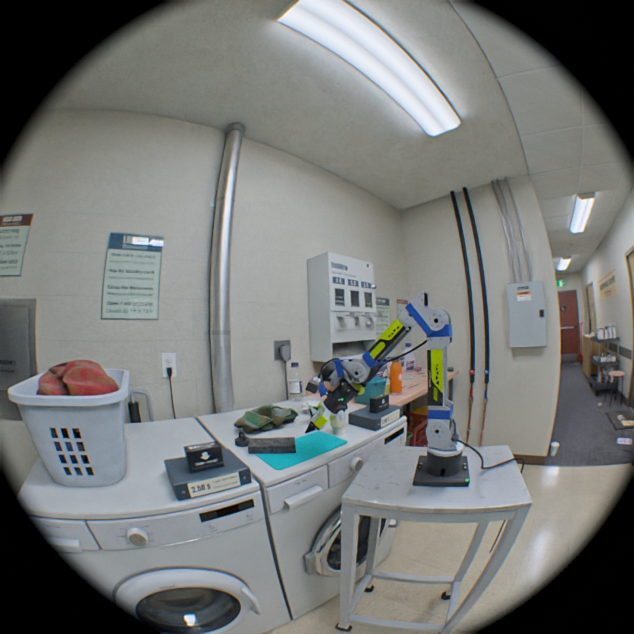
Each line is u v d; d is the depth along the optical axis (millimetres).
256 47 654
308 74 876
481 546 782
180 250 1119
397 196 2260
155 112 918
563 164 1109
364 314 1542
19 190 439
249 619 384
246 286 1360
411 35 548
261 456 686
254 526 503
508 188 1608
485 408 1815
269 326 1441
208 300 1213
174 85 767
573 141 799
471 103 920
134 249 957
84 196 748
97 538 227
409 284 2523
